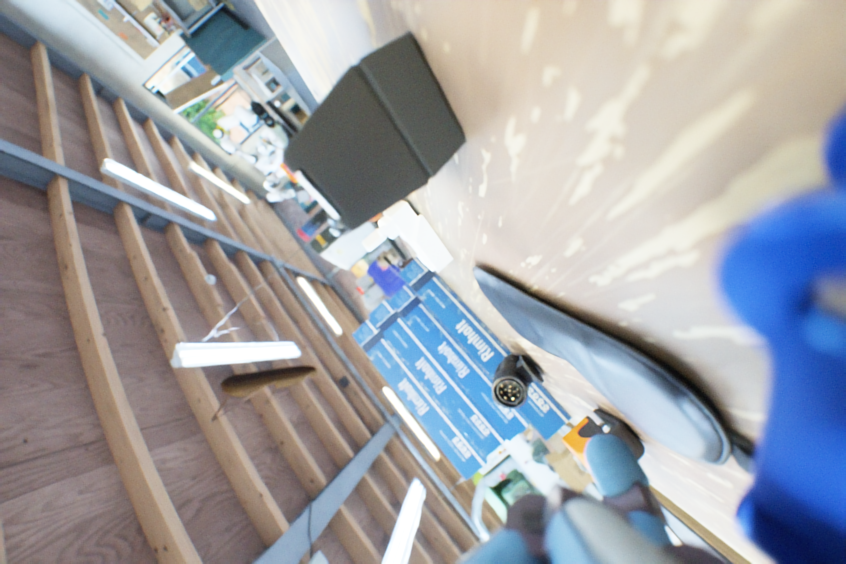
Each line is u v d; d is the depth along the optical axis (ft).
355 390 13.613
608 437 0.356
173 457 5.193
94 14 10.337
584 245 0.319
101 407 4.512
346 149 0.287
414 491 10.219
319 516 6.328
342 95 0.265
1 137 5.982
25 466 3.171
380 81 0.277
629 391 0.421
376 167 0.310
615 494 0.306
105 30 11.072
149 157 13.342
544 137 0.246
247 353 8.486
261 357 8.940
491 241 0.580
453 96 0.309
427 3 0.226
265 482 6.578
